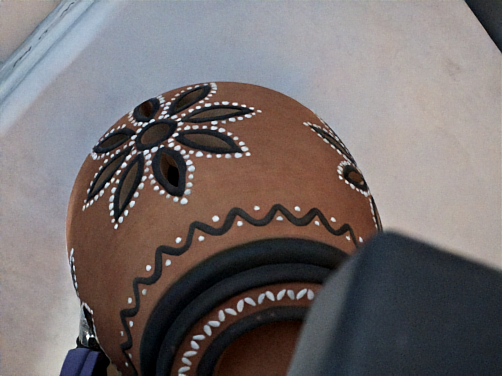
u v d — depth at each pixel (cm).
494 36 58.0
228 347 19.0
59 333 31.9
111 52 27.2
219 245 19.0
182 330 18.2
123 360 20.9
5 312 30.8
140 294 19.6
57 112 27.7
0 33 35.4
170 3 27.0
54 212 29.4
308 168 21.3
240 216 19.5
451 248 35.0
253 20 28.0
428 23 29.7
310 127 23.6
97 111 28.1
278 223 19.5
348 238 20.3
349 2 28.6
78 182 24.6
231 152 21.0
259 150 21.2
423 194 33.3
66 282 30.9
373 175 32.2
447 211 34.0
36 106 27.4
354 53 29.6
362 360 5.5
